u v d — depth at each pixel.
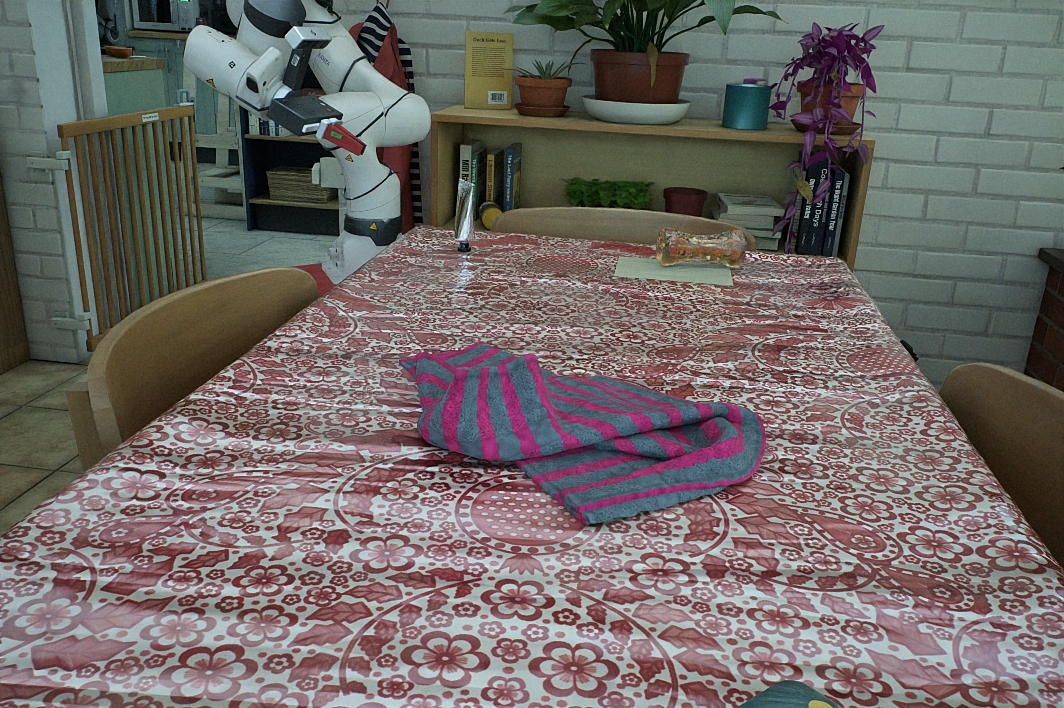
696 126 2.217
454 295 1.244
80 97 2.846
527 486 0.742
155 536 0.648
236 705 0.495
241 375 0.930
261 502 0.699
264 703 0.498
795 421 0.891
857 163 2.183
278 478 0.736
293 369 0.961
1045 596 0.615
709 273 1.417
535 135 2.485
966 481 0.777
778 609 0.599
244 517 0.678
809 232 2.225
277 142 4.879
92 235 2.861
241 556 0.629
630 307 1.228
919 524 0.713
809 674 0.540
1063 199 2.349
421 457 0.782
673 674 0.535
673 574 0.632
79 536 0.644
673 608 0.595
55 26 2.711
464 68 2.460
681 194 2.283
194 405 0.845
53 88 2.726
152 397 0.992
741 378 0.995
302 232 4.819
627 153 2.465
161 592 0.587
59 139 2.773
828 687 0.530
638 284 1.339
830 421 0.895
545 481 0.743
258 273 1.171
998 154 2.334
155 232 3.222
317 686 0.512
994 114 2.304
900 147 2.362
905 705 0.519
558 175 2.513
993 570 0.652
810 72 2.336
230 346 1.143
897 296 2.492
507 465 0.776
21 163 2.749
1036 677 0.547
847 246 2.208
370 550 0.643
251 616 0.568
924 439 0.863
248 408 0.861
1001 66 2.268
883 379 1.006
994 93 2.288
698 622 0.582
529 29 2.401
